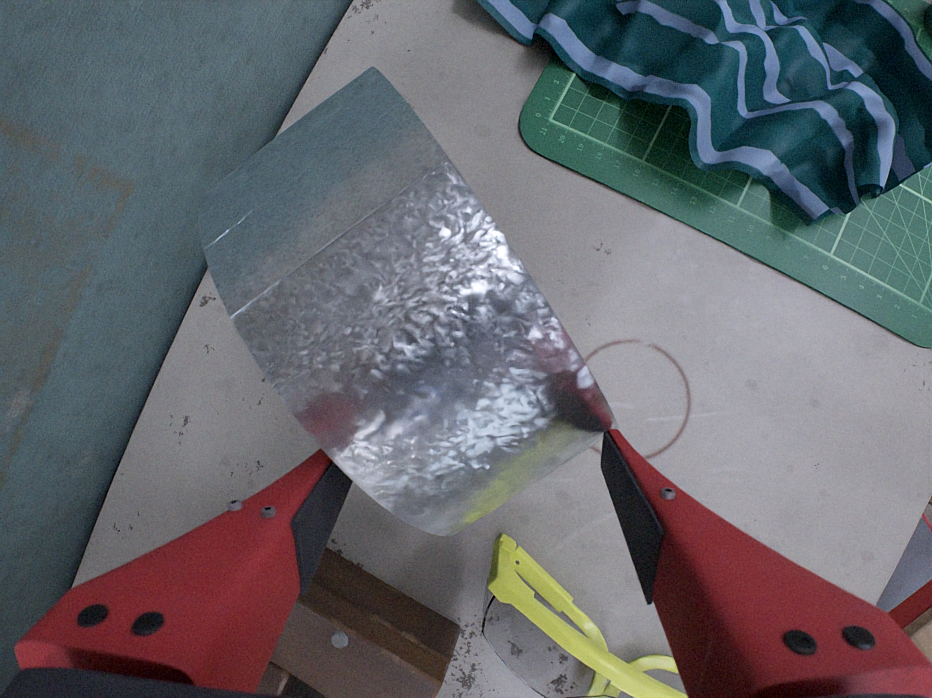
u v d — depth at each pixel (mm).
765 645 67
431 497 132
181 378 272
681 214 241
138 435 273
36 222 176
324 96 270
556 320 115
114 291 228
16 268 176
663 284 243
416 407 117
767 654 65
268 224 118
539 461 141
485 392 119
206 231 125
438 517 139
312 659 201
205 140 237
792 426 232
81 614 67
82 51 161
